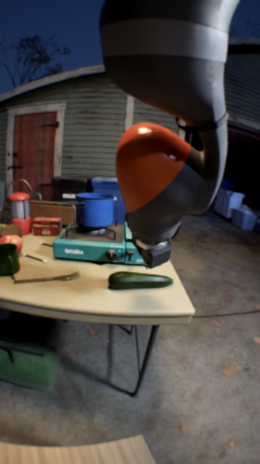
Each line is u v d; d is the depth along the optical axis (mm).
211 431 453
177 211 257
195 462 293
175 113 163
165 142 213
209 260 2328
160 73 116
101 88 2254
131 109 2335
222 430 440
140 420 564
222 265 2194
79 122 2419
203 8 62
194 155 229
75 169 2650
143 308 422
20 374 582
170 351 991
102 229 709
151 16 76
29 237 795
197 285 1744
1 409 474
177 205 245
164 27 82
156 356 956
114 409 620
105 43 115
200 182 227
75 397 661
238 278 1876
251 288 1667
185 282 1795
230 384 708
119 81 143
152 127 223
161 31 86
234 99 2215
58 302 413
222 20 71
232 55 1922
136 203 264
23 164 2609
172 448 399
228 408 561
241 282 1791
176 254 2467
